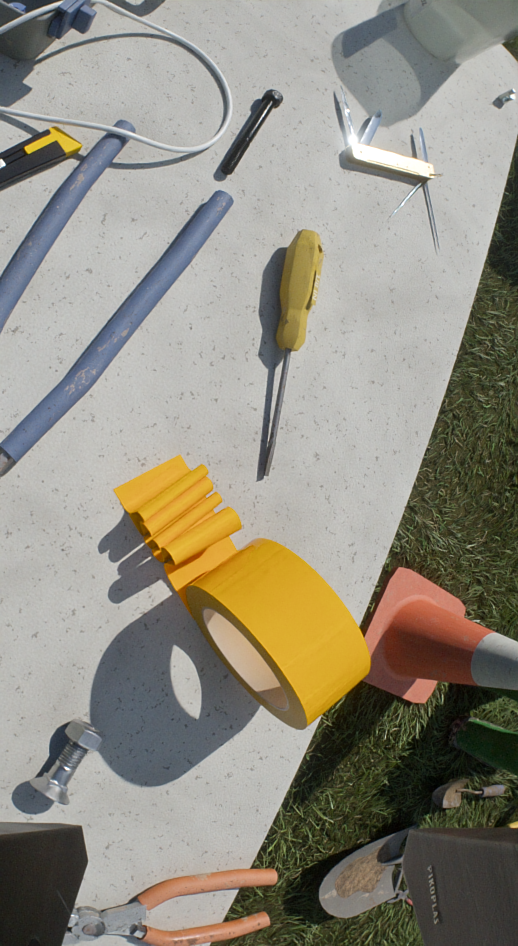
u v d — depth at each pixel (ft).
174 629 1.120
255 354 1.195
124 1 1.057
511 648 3.542
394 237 1.358
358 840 4.344
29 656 1.001
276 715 1.060
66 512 1.035
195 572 1.131
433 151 1.430
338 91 1.299
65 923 0.302
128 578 1.083
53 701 1.017
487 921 0.215
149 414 1.101
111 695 1.065
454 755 4.745
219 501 1.082
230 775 1.168
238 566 0.977
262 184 1.204
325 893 3.939
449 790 4.686
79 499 1.045
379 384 1.329
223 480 1.165
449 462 4.688
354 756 4.303
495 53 1.596
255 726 1.193
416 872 0.333
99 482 1.061
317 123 1.269
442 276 1.423
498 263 5.022
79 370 1.005
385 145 1.357
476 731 4.503
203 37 1.141
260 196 1.202
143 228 1.093
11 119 0.971
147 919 1.079
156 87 1.097
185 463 1.131
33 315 1.007
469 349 4.778
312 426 1.251
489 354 4.921
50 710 1.014
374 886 4.296
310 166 1.258
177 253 1.074
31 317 1.005
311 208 1.257
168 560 1.116
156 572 1.106
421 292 1.390
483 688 4.591
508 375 4.986
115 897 1.051
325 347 1.267
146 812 1.088
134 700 1.084
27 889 0.253
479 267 1.486
